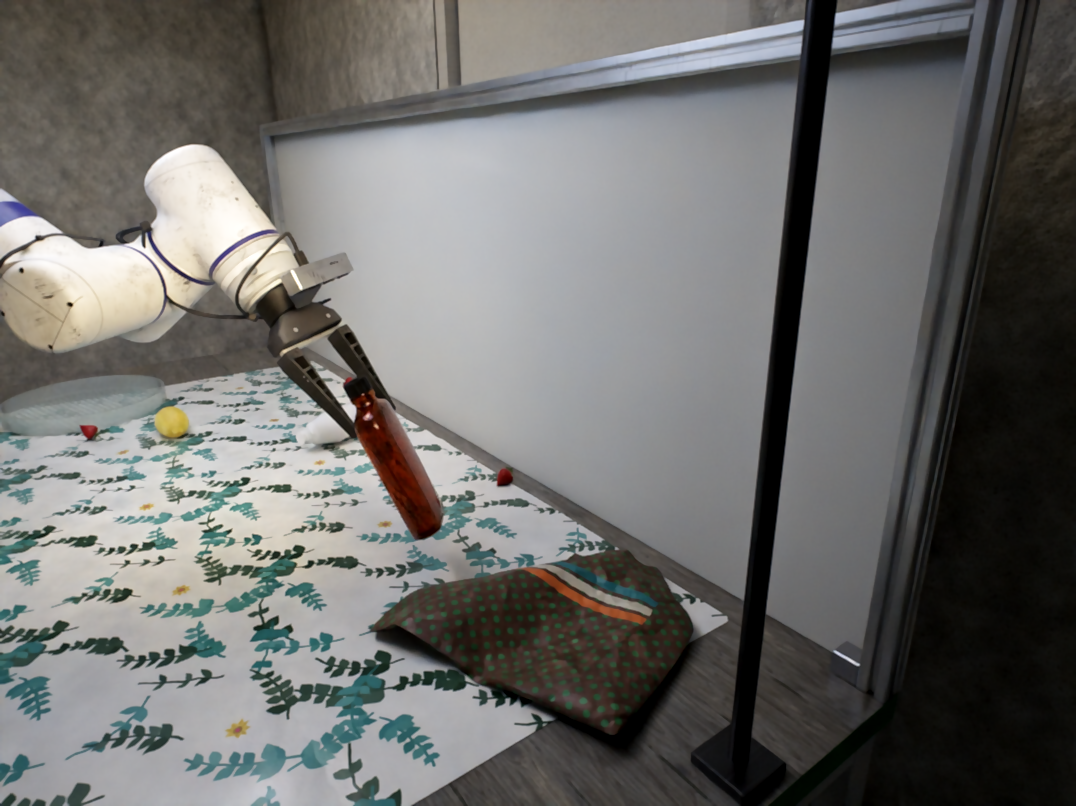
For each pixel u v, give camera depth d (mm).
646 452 933
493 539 990
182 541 994
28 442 1369
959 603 774
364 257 1583
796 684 709
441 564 930
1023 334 670
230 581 897
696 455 859
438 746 637
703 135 753
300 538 1000
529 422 1156
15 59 1905
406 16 1498
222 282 824
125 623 816
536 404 1128
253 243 814
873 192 617
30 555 962
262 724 664
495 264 1143
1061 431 661
